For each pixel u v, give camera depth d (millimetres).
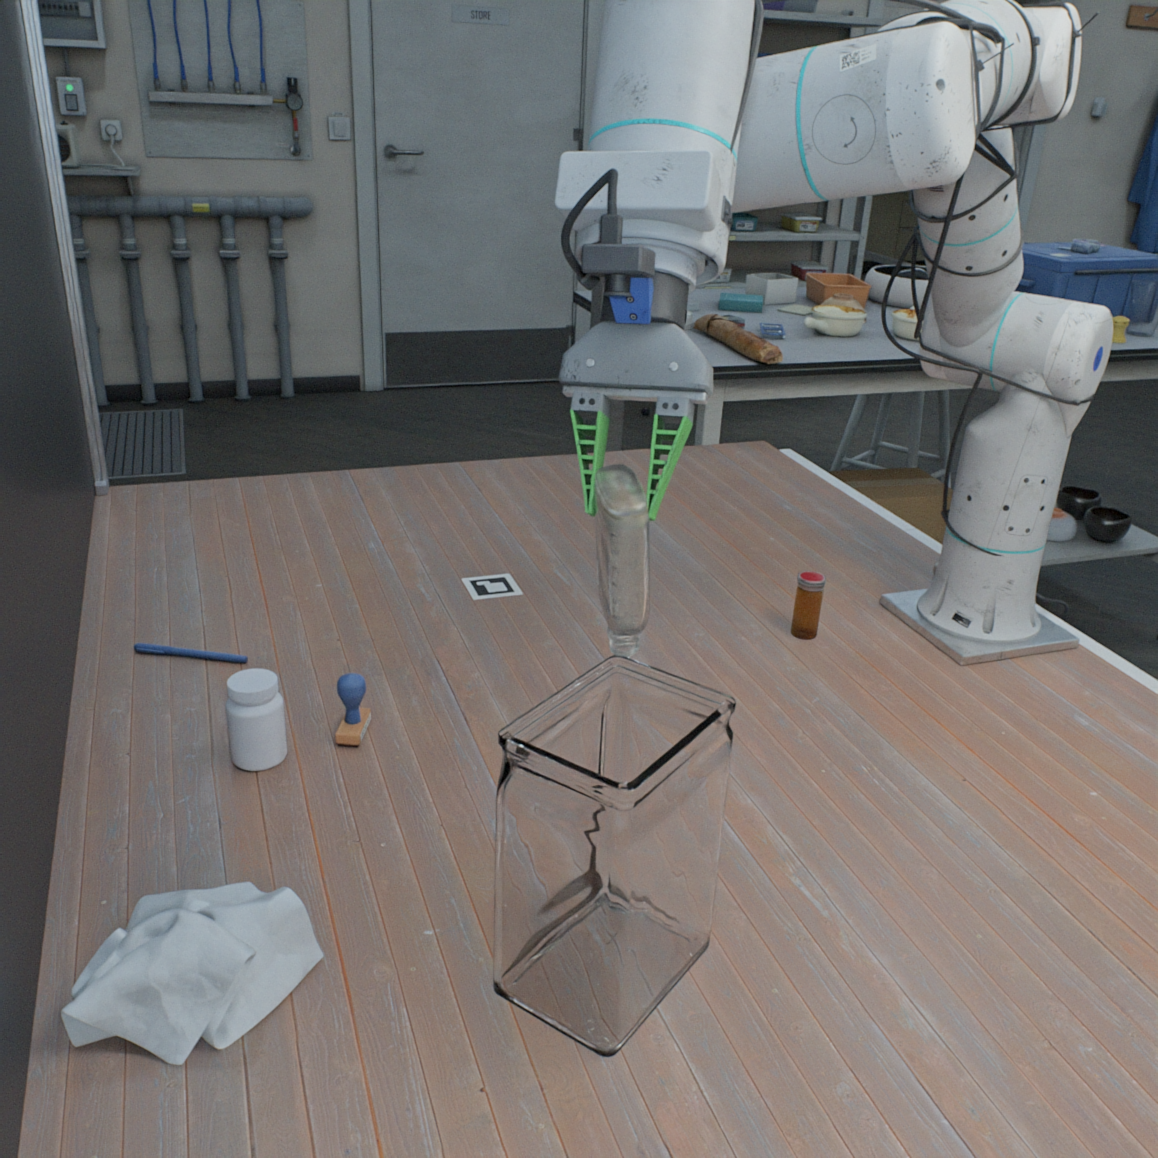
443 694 1278
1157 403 5463
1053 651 1445
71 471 1485
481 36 4571
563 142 4858
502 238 4945
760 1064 820
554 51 4689
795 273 5223
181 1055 796
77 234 4317
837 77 713
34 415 1190
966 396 5419
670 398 700
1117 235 6025
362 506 1799
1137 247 5994
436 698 1269
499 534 1718
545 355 5239
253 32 4296
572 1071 807
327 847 1022
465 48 4571
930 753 1212
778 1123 775
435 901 963
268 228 4611
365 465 4111
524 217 4938
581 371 713
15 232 1201
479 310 5047
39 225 1432
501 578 1571
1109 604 3293
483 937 926
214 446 4229
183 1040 799
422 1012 851
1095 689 1358
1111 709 1316
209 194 4486
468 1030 837
